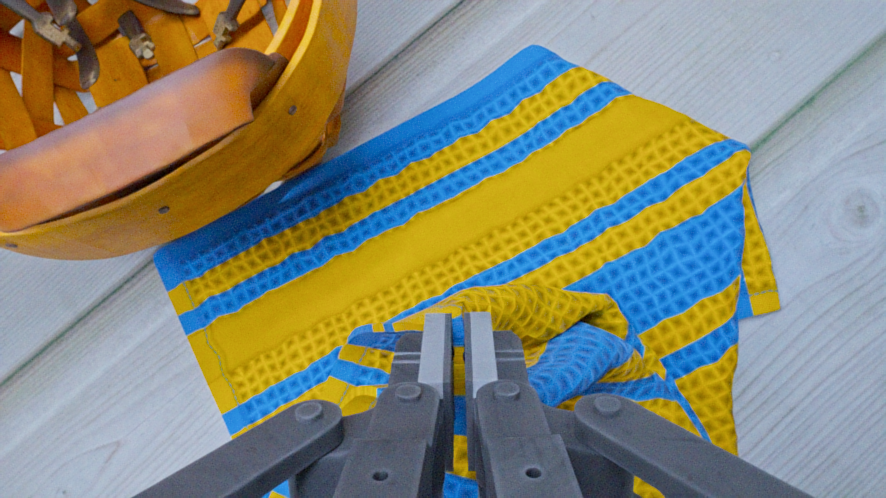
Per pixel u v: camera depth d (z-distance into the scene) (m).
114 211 0.192
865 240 0.284
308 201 0.307
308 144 0.227
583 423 0.122
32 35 0.305
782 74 0.302
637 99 0.290
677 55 0.308
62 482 0.295
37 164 0.167
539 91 0.299
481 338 0.156
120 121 0.166
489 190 0.301
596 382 0.218
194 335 0.300
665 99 0.305
